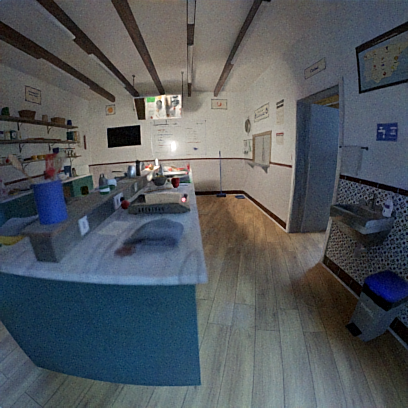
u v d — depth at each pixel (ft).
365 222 3.390
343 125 4.971
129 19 4.567
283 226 9.879
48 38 4.802
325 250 6.270
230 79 12.197
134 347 2.268
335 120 7.717
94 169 16.216
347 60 4.121
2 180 6.438
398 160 3.243
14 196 6.038
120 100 14.671
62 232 2.024
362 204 4.504
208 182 17.424
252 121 13.881
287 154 9.069
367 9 2.699
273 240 8.675
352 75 4.124
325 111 7.536
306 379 2.605
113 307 2.011
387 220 3.417
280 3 4.196
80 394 2.248
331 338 3.405
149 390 2.593
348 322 3.722
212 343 3.727
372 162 4.082
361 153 4.344
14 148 7.072
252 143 14.263
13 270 1.662
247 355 3.363
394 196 3.436
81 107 13.413
